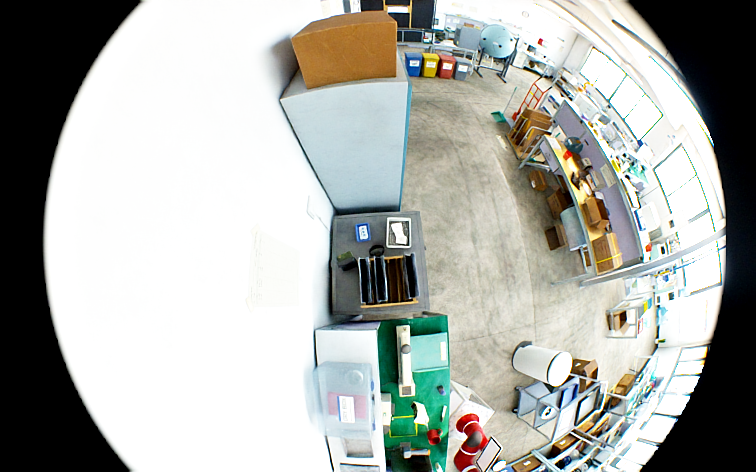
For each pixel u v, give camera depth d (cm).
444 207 232.4
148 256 13.8
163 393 9.2
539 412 106.5
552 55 329.2
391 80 48.1
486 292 199.4
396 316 195.6
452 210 231.0
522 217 226.6
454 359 178.3
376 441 59.0
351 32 32.2
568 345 167.0
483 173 248.6
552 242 213.8
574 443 78.6
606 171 128.0
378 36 34.4
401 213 119.0
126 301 8.5
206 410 15.9
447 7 285.6
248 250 41.5
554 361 110.0
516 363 162.1
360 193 112.6
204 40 12.1
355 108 57.3
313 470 38.0
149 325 11.8
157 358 11.2
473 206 232.3
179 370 14.6
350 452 56.2
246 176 40.1
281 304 54.9
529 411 133.2
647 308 94.8
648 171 165.1
